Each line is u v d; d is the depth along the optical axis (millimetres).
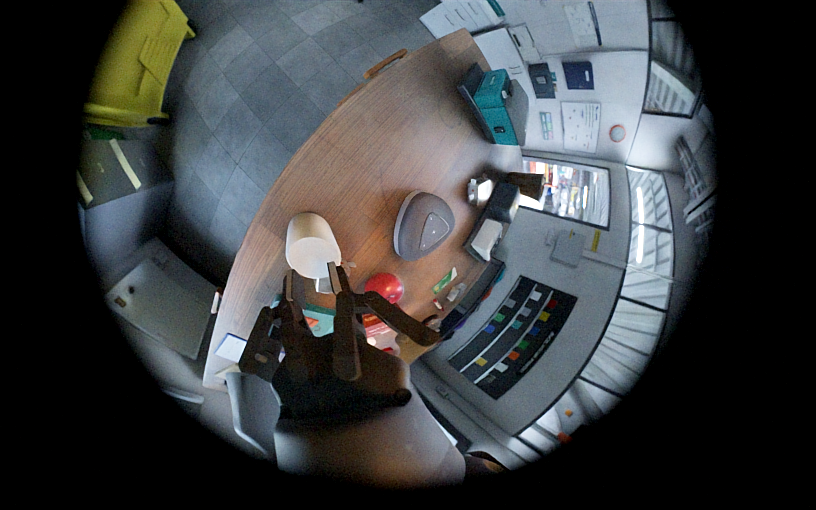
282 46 677
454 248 346
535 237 1500
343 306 76
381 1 945
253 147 741
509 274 1445
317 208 185
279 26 595
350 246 213
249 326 104
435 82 252
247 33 460
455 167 300
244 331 92
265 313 52
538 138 2046
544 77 1027
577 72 687
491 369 517
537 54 840
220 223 599
